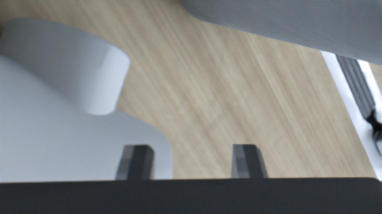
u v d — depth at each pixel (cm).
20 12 45.9
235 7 50.3
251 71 61.5
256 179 18.2
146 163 22.2
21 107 37.8
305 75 66.9
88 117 41.4
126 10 51.6
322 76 68.8
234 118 60.6
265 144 63.7
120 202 16.7
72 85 41.1
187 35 55.9
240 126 61.2
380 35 42.9
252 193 17.5
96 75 42.1
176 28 55.1
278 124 64.7
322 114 69.3
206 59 57.6
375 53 44.4
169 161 45.6
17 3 45.7
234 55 59.9
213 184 17.8
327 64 69.1
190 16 56.0
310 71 67.4
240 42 60.2
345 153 72.7
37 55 40.9
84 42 41.8
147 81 53.5
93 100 41.9
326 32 45.9
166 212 16.4
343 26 44.4
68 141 39.6
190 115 56.9
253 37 61.3
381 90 76.4
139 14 52.5
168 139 55.5
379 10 41.4
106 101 42.8
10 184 17.2
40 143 38.3
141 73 53.1
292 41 49.5
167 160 45.5
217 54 58.4
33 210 16.2
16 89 38.0
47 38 41.2
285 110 65.3
